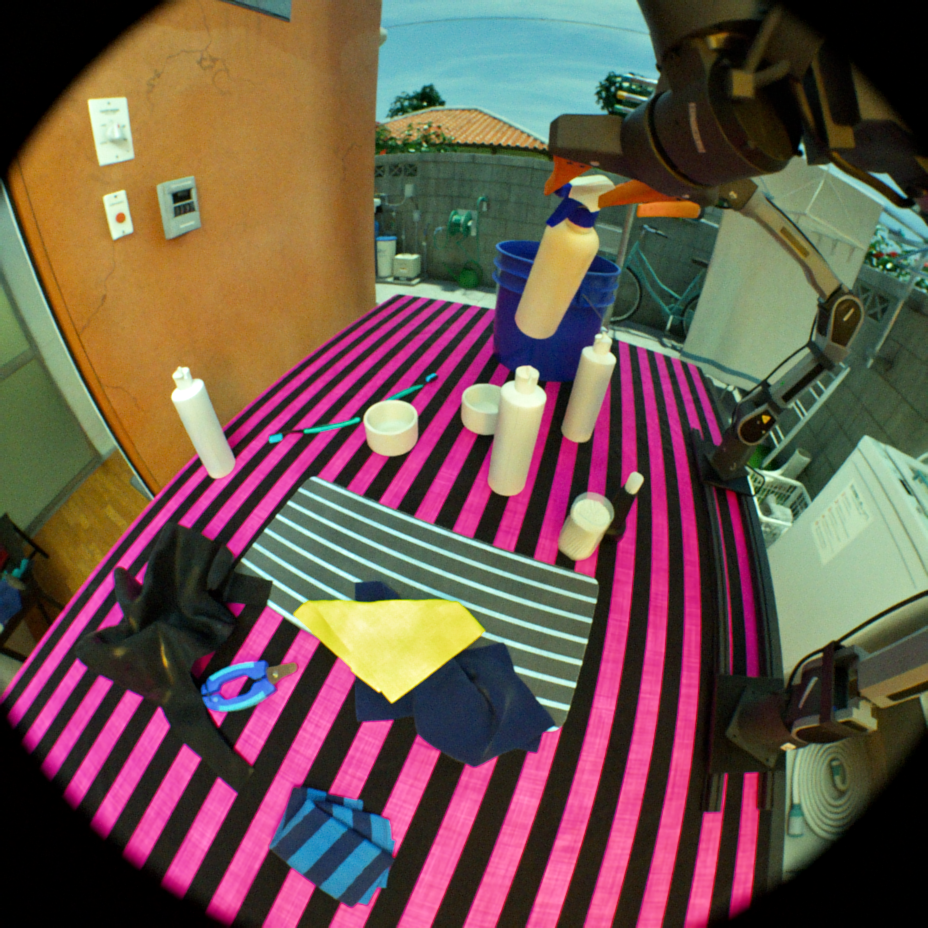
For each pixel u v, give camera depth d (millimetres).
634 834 210
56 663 229
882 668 134
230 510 508
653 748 291
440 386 803
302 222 826
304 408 717
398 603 420
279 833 186
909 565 438
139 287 446
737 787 227
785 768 213
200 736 241
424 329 1016
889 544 528
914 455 763
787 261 983
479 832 225
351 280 1175
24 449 934
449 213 3312
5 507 826
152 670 260
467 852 206
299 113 601
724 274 1149
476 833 224
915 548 433
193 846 147
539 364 823
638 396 846
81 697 216
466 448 663
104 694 235
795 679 785
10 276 667
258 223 680
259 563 447
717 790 222
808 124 62
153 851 123
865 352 1130
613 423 753
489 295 3542
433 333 999
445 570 478
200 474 554
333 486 569
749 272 1098
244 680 320
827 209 758
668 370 978
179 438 658
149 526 451
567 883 174
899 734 413
